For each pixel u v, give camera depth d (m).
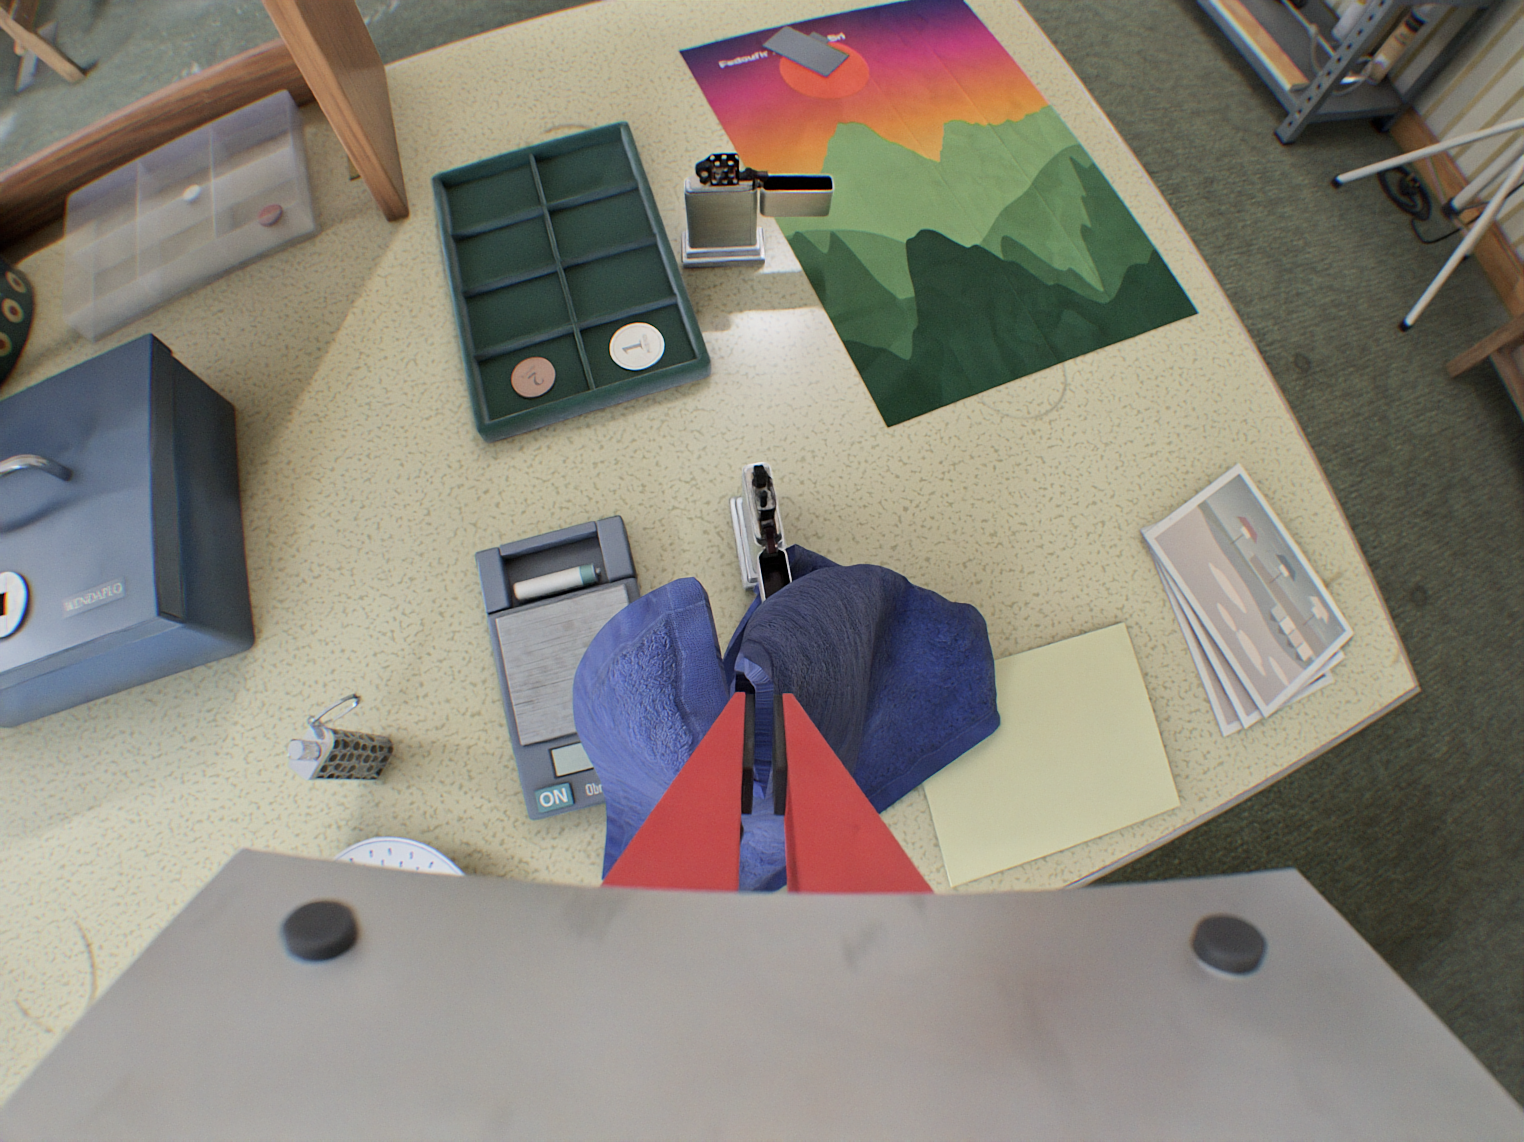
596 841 0.375
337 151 0.481
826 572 0.300
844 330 0.454
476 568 0.408
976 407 0.446
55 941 0.336
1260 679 0.407
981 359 0.454
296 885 0.058
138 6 1.521
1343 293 1.407
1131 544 0.429
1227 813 1.122
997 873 0.379
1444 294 1.436
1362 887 1.095
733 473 0.428
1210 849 1.107
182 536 0.340
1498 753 1.164
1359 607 0.427
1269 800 1.130
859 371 0.448
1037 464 0.439
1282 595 0.421
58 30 1.505
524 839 0.373
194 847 0.359
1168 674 0.410
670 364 0.439
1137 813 0.388
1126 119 1.491
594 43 0.514
